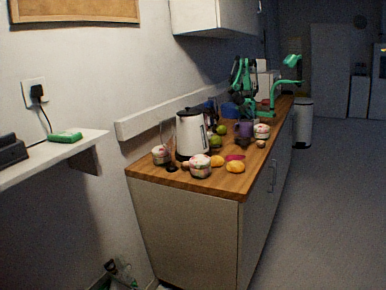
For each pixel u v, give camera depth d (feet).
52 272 2.354
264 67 6.886
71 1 2.189
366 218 5.472
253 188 3.002
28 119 2.052
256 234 3.741
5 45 1.700
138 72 3.469
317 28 12.683
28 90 1.983
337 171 8.069
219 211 2.810
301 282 4.133
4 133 1.834
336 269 4.224
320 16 13.463
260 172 3.136
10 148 1.555
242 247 2.916
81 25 2.433
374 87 12.678
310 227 5.626
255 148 3.668
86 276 2.842
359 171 7.820
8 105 1.839
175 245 3.546
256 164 3.155
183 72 4.621
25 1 1.725
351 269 4.115
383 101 12.661
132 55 3.298
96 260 3.014
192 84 4.999
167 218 3.358
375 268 3.943
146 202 3.453
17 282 1.927
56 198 2.428
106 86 2.952
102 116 2.959
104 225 3.142
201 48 5.184
